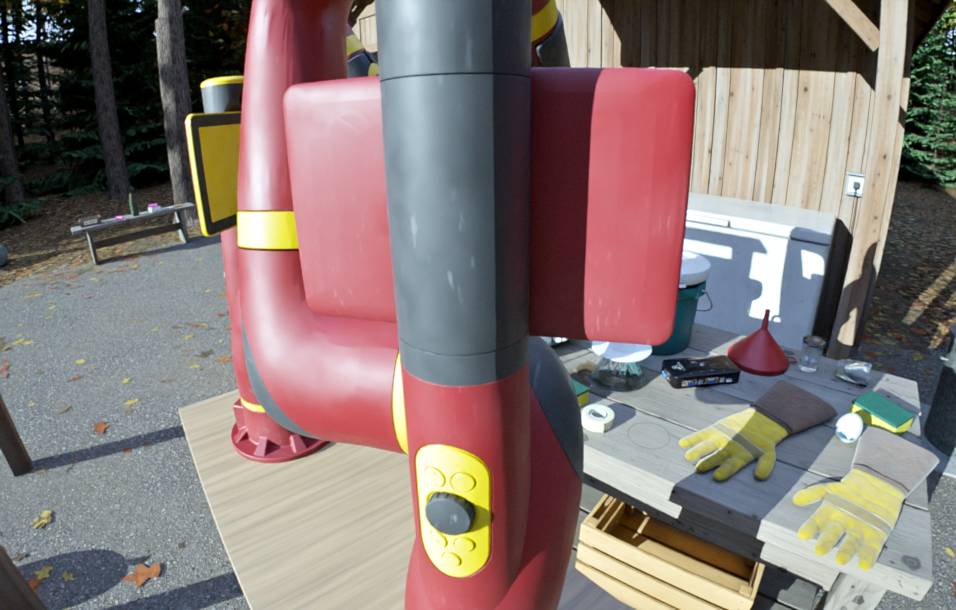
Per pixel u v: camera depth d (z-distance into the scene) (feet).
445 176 0.722
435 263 0.774
